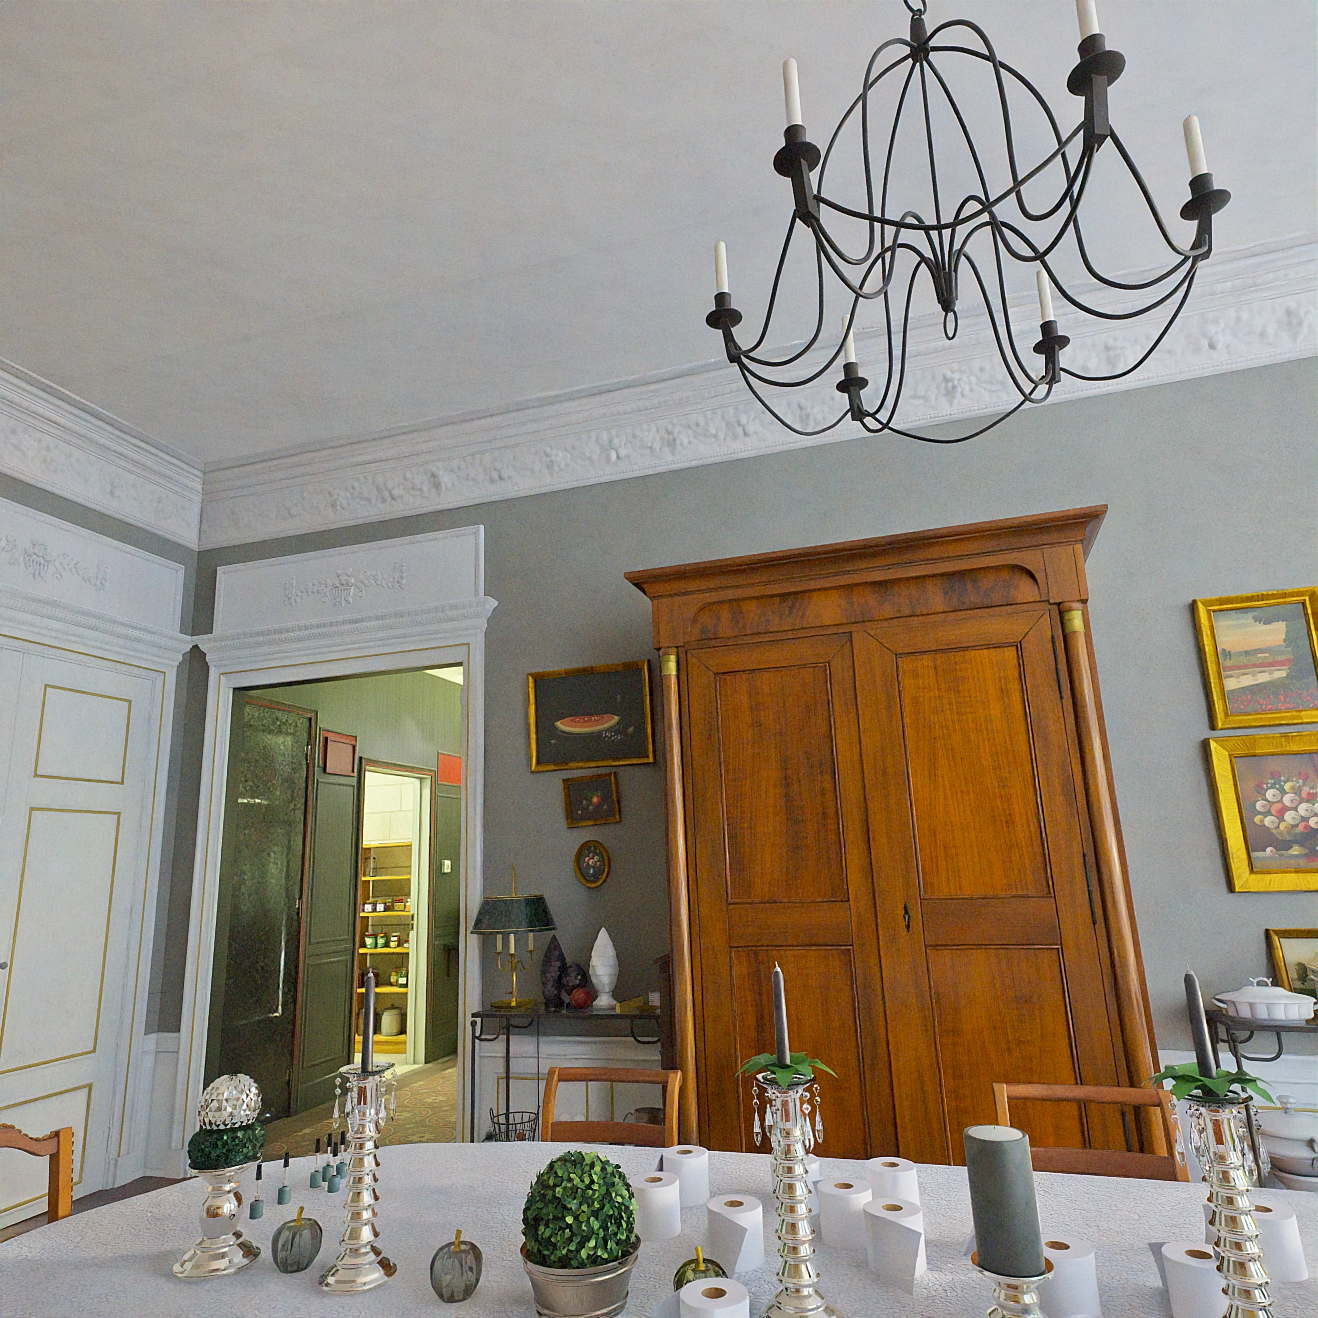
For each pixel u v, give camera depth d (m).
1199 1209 1.714
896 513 4.194
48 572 4.523
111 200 3.211
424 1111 5.676
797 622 3.587
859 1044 3.223
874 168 3.181
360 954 8.129
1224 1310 1.278
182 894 4.990
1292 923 3.423
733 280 3.743
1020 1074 3.053
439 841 7.641
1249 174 3.301
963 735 3.322
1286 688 3.566
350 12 2.555
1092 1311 1.312
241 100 2.823
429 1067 6.993
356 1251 1.530
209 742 5.113
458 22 2.592
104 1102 4.542
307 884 6.041
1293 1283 1.425
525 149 3.038
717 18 2.608
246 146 2.994
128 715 4.884
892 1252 1.461
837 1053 3.251
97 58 2.677
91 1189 4.440
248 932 5.534
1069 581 3.300
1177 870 3.567
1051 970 3.086
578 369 4.351
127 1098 4.633
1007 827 3.215
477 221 3.357
